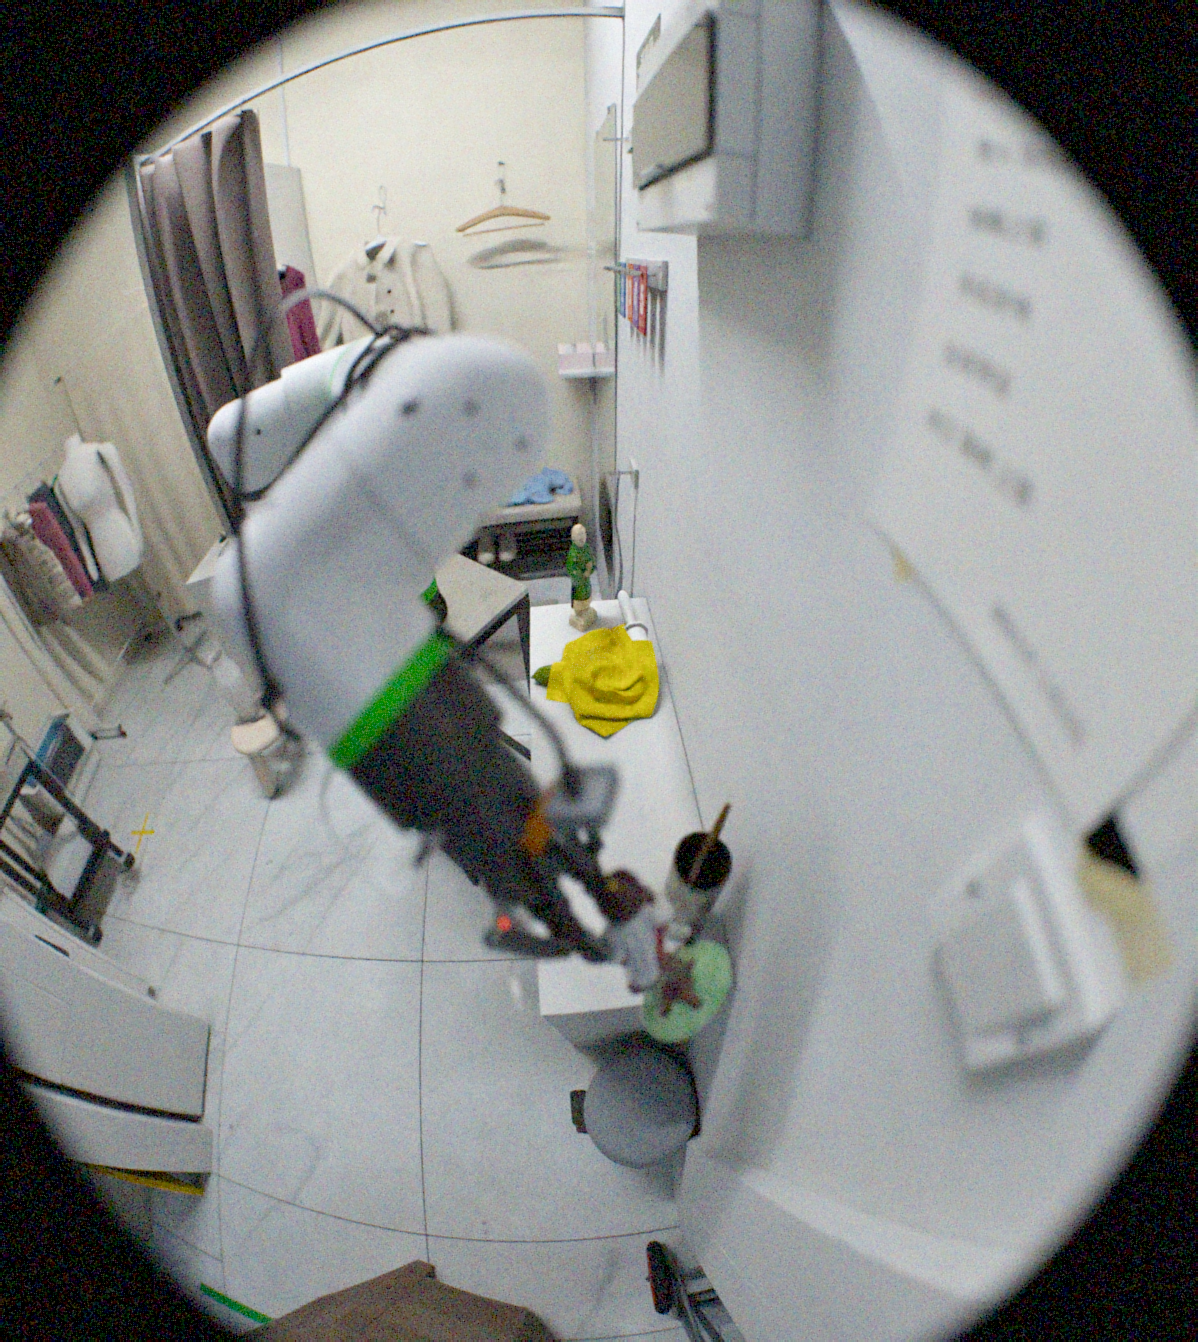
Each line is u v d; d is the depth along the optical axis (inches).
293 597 7.66
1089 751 4.32
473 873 10.81
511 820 10.47
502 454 8.75
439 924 54.27
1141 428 2.57
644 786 30.55
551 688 35.31
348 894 55.95
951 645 7.67
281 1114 36.39
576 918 11.97
